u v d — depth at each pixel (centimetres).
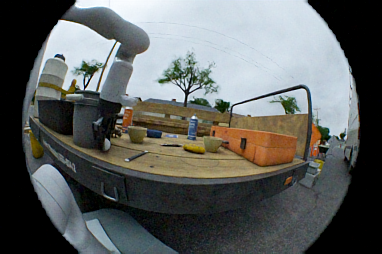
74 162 14.2
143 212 53.6
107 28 9.5
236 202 21.0
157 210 18.1
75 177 14.0
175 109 132.1
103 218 18.1
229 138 58.8
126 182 17.0
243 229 41.7
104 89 17.7
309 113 32.5
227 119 142.8
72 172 13.8
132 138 40.6
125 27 12.2
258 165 31.3
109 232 13.4
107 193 15.7
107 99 18.6
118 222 20.5
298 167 26.1
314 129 147.7
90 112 20.6
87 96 19.0
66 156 13.4
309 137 31.8
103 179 15.6
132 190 17.2
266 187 22.5
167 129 104.9
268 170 26.4
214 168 28.2
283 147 30.4
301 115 39.4
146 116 127.0
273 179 22.9
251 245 24.3
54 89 25.0
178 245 30.8
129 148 33.3
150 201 17.8
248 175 24.2
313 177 58.5
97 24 6.9
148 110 127.1
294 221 25.8
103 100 18.2
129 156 26.0
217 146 45.8
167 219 52.8
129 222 23.2
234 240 33.0
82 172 14.8
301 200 46.5
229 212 64.1
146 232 21.3
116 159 21.5
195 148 41.8
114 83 18.4
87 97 19.1
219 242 33.4
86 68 458.2
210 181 20.6
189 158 35.0
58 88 29.9
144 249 13.0
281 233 22.4
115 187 16.1
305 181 71.6
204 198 19.5
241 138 44.3
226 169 28.0
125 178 16.9
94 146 22.6
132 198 17.2
